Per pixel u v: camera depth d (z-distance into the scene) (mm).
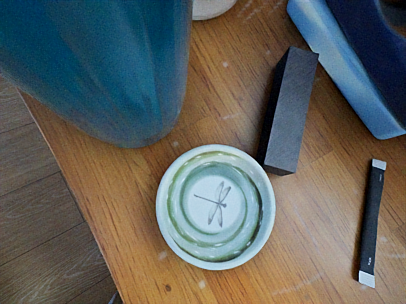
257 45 232
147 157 194
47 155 916
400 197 219
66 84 85
